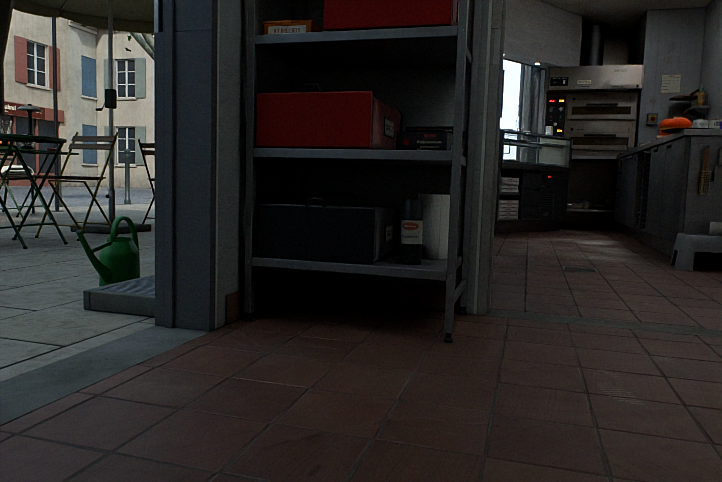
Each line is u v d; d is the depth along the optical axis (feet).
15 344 5.256
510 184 19.924
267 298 7.093
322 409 3.966
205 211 5.778
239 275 6.420
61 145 12.760
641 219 17.101
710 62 20.122
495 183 7.018
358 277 7.449
